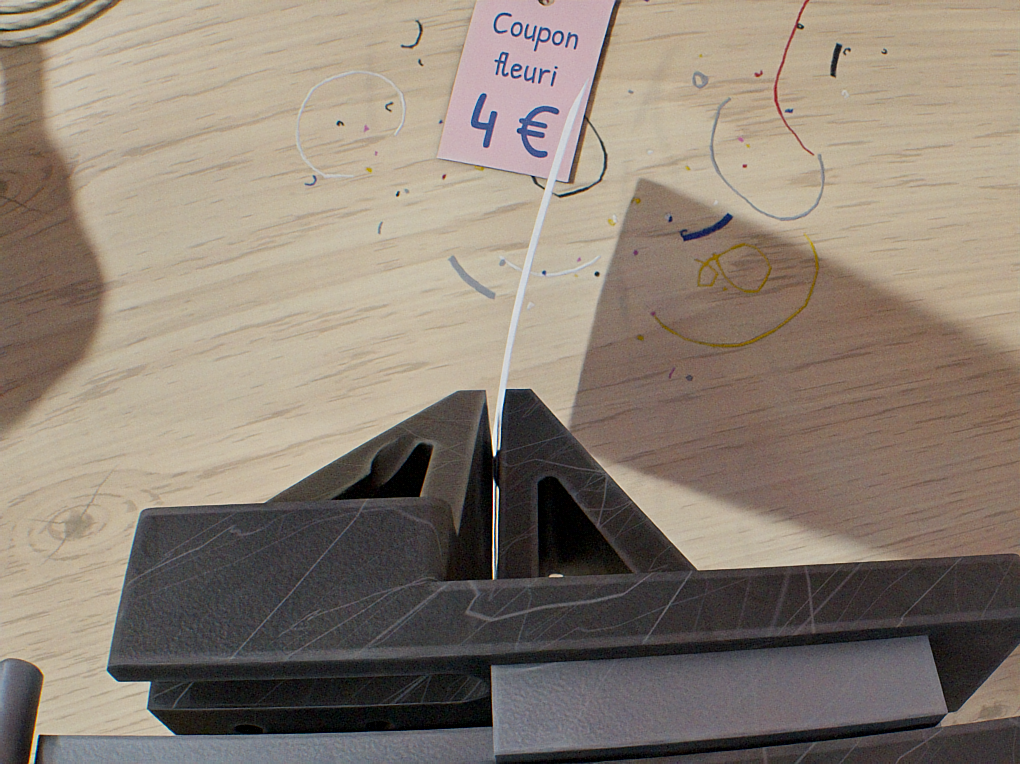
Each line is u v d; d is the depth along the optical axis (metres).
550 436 0.114
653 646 0.073
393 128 0.192
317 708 0.072
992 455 0.277
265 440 0.204
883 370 0.257
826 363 0.250
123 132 0.166
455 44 0.191
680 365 0.237
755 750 0.070
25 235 0.163
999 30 0.235
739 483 0.253
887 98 0.231
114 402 0.186
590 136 0.210
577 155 0.210
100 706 0.205
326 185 0.191
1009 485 0.283
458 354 0.216
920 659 0.081
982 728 0.076
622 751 0.071
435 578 0.071
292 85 0.180
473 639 0.069
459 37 0.191
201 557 0.066
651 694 0.073
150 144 0.170
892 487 0.269
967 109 0.240
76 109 0.159
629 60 0.207
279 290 0.195
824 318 0.246
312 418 0.207
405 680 0.075
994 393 0.271
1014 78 0.241
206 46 0.168
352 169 0.192
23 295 0.168
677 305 0.232
